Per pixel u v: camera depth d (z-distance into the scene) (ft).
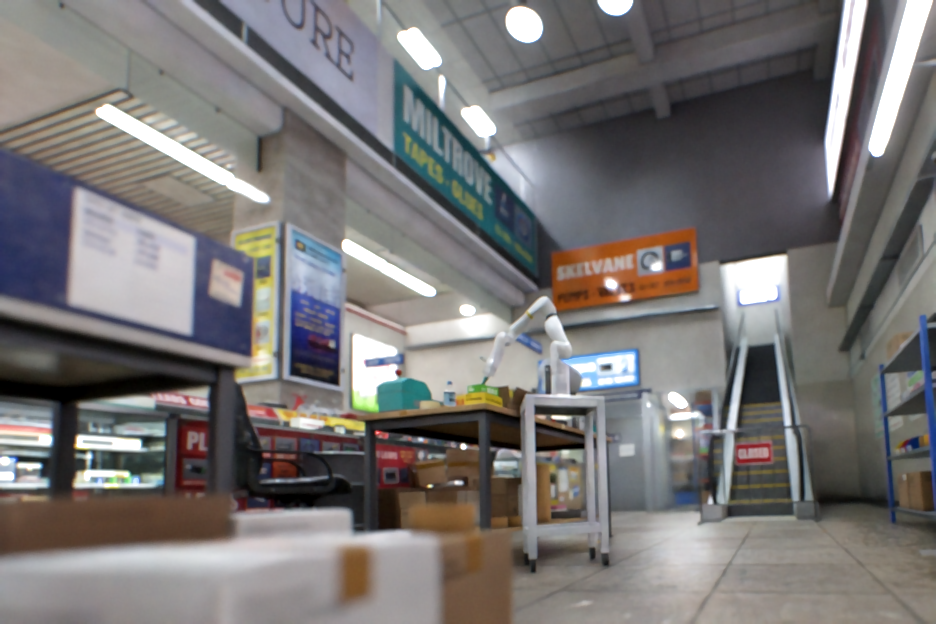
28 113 16.689
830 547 8.873
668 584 5.997
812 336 30.219
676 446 31.976
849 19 21.303
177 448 8.809
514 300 34.646
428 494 8.322
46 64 14.909
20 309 2.995
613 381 33.214
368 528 8.050
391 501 12.403
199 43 15.575
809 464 29.753
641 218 33.708
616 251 33.776
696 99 33.255
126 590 1.505
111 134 17.962
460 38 28.300
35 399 4.499
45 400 4.560
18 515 2.032
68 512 2.168
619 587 5.936
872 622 4.003
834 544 9.290
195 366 3.977
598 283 33.964
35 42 14.204
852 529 12.168
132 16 13.952
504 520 8.453
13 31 13.857
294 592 1.642
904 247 16.745
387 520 12.388
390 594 2.030
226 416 4.158
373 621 1.940
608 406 31.041
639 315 32.492
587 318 34.253
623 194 34.183
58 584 1.598
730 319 39.076
